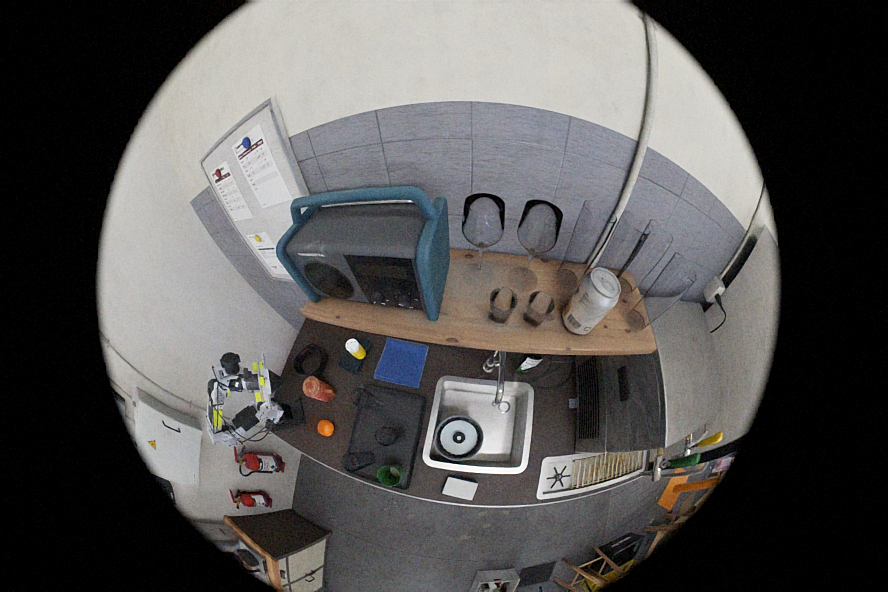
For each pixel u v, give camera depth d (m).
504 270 0.418
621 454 0.467
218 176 0.321
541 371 0.756
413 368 0.802
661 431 0.195
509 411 0.812
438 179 0.347
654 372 0.292
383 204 0.326
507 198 0.350
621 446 0.305
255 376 0.480
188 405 0.379
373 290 0.330
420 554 0.664
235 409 0.705
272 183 0.362
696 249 0.256
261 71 0.145
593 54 0.103
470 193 0.358
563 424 0.608
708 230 0.199
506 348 0.329
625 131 0.181
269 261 0.634
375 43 0.154
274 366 1.101
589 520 0.621
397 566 0.550
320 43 0.136
